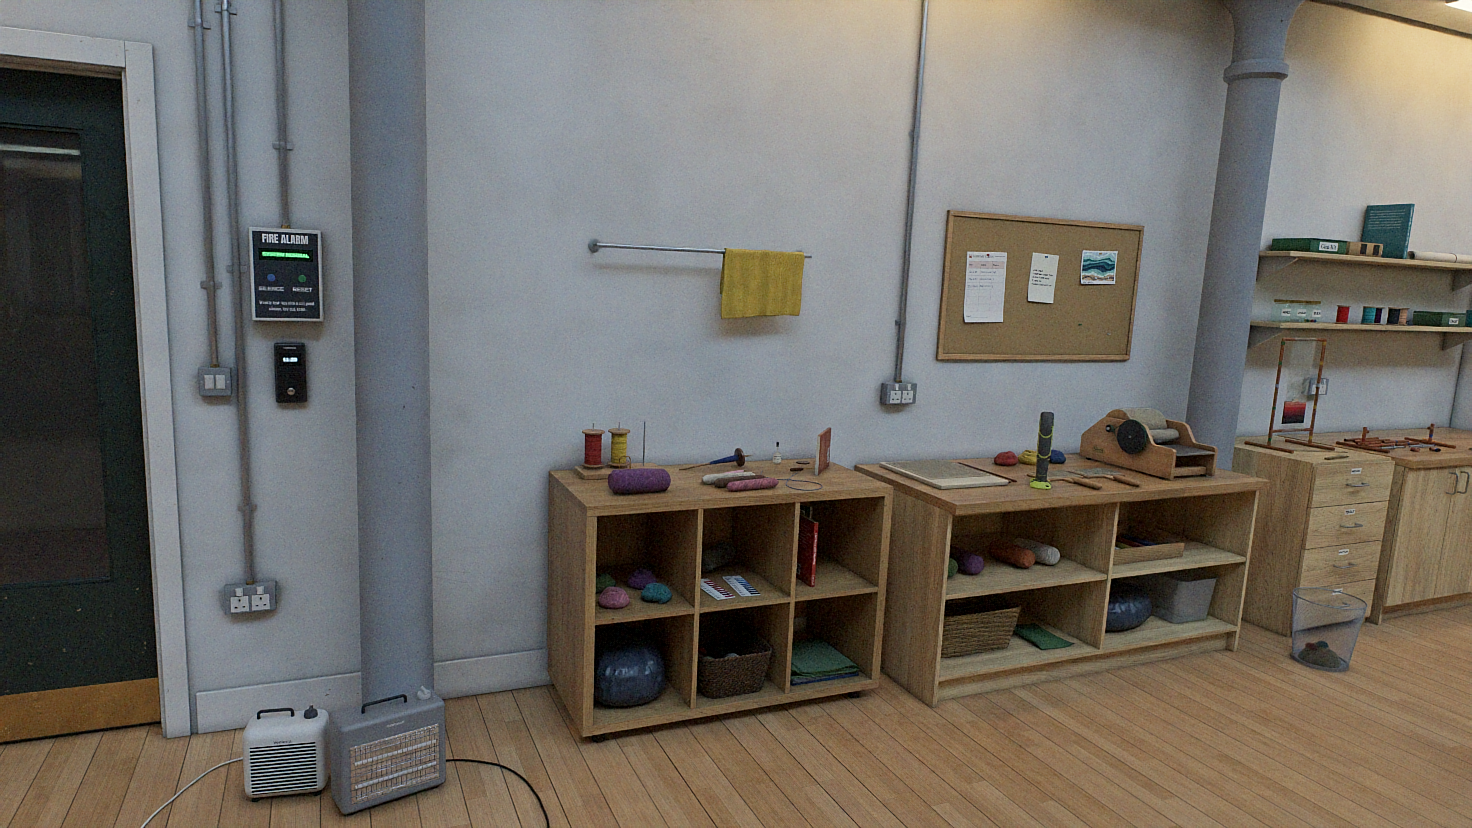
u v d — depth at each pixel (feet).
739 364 11.566
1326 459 13.620
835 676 11.056
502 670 10.924
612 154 10.486
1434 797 9.475
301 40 9.063
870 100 11.691
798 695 10.680
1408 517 14.188
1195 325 14.684
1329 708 11.442
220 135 8.922
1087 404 14.033
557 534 10.467
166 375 9.029
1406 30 15.547
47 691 9.381
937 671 10.954
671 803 8.810
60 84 8.606
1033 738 10.374
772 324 11.658
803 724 10.476
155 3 8.540
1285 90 14.627
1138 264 13.901
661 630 10.973
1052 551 12.022
